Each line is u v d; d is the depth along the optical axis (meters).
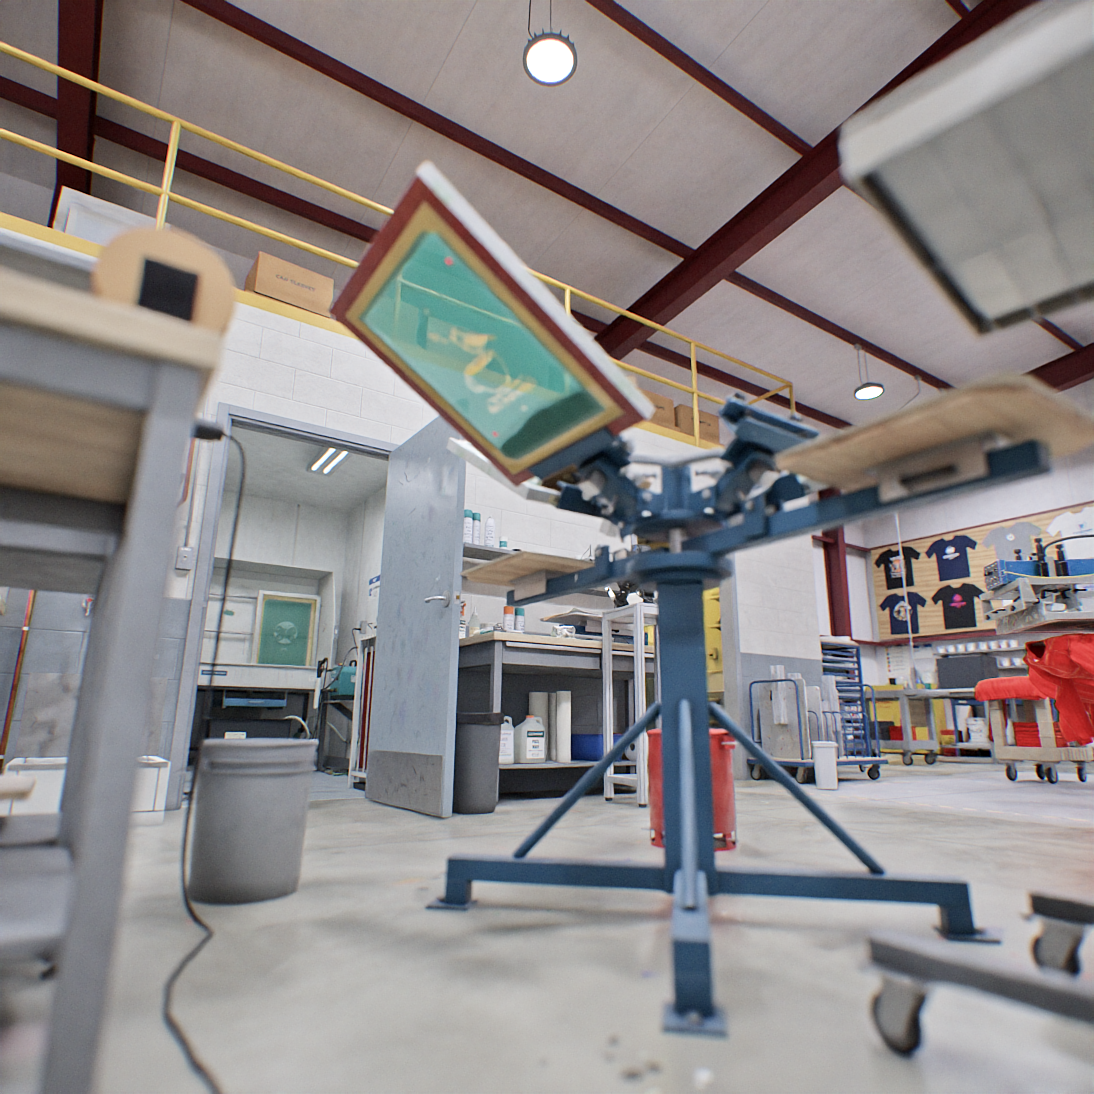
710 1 5.174
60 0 4.426
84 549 1.391
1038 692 5.502
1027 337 9.440
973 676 8.635
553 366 1.402
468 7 5.137
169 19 5.122
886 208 0.809
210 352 0.820
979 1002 1.081
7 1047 0.900
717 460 6.122
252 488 6.725
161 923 1.461
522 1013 1.023
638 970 1.208
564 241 7.390
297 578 6.969
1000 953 1.318
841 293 8.397
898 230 0.829
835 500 1.352
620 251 7.567
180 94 5.668
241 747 1.685
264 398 3.975
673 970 1.014
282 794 1.708
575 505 1.967
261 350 4.021
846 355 9.652
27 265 1.459
